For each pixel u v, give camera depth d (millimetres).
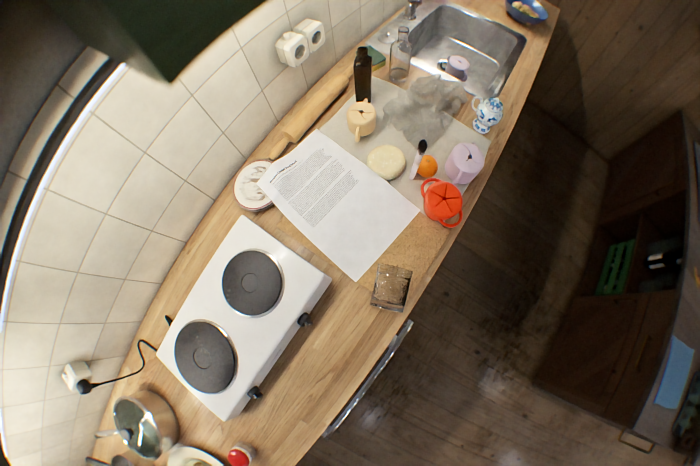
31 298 253
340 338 621
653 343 651
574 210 1617
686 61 596
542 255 1552
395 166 683
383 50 821
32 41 107
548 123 1786
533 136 1755
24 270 229
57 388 335
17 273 214
